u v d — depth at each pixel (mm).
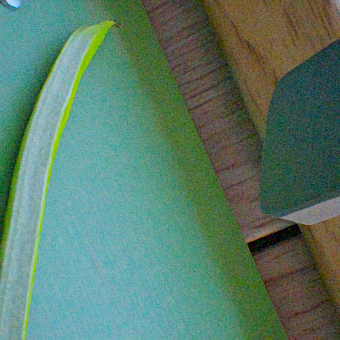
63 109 159
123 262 174
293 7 215
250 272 225
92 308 158
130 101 205
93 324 156
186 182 214
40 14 184
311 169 111
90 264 163
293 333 246
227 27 222
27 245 136
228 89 244
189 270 197
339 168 105
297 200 113
